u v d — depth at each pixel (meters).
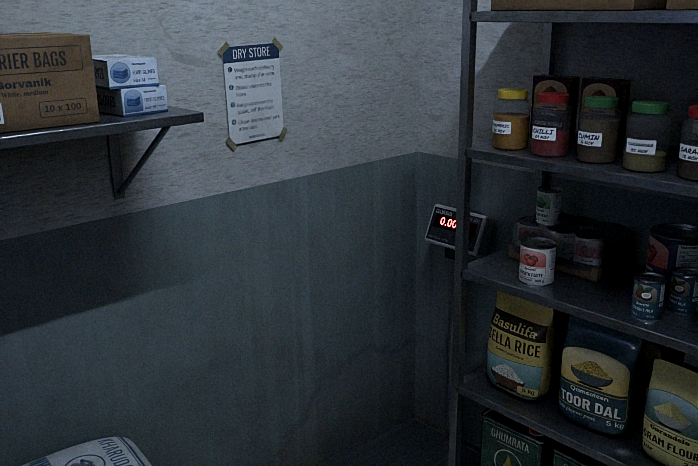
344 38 2.461
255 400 2.536
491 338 2.260
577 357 2.023
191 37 2.071
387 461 2.718
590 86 2.044
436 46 2.658
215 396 2.411
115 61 1.637
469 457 2.734
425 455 2.750
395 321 2.969
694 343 1.702
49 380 2.000
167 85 2.052
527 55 2.380
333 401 2.815
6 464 1.967
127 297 2.109
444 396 3.026
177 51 2.051
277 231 2.441
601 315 1.863
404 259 2.924
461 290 2.210
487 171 2.605
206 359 2.352
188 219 2.193
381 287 2.864
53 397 2.018
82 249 1.984
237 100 2.213
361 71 2.546
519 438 2.249
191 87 2.105
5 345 1.896
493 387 2.297
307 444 2.766
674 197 2.114
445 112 2.693
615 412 1.983
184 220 2.185
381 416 3.040
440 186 2.791
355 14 2.471
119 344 2.124
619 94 1.980
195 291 2.267
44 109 1.518
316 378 2.722
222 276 2.325
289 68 2.330
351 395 2.880
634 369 1.946
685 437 1.814
